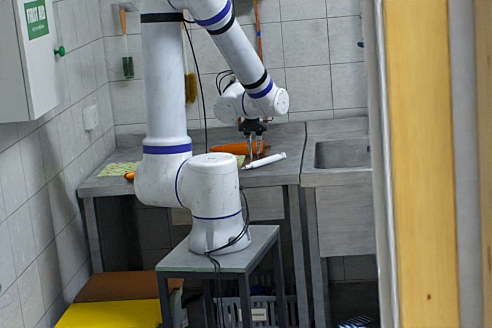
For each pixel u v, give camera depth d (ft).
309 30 13.110
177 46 9.415
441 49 2.790
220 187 9.215
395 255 3.013
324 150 12.988
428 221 2.928
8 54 8.882
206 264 9.070
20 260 9.643
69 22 11.877
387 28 2.794
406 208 2.925
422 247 2.952
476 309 3.030
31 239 10.005
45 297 10.327
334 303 13.158
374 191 3.230
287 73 13.296
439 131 2.853
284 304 10.243
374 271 13.908
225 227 9.317
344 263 13.926
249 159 12.258
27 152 10.053
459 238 2.976
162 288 9.208
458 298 2.988
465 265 2.996
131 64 13.503
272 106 10.365
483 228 2.849
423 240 2.946
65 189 11.279
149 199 9.669
